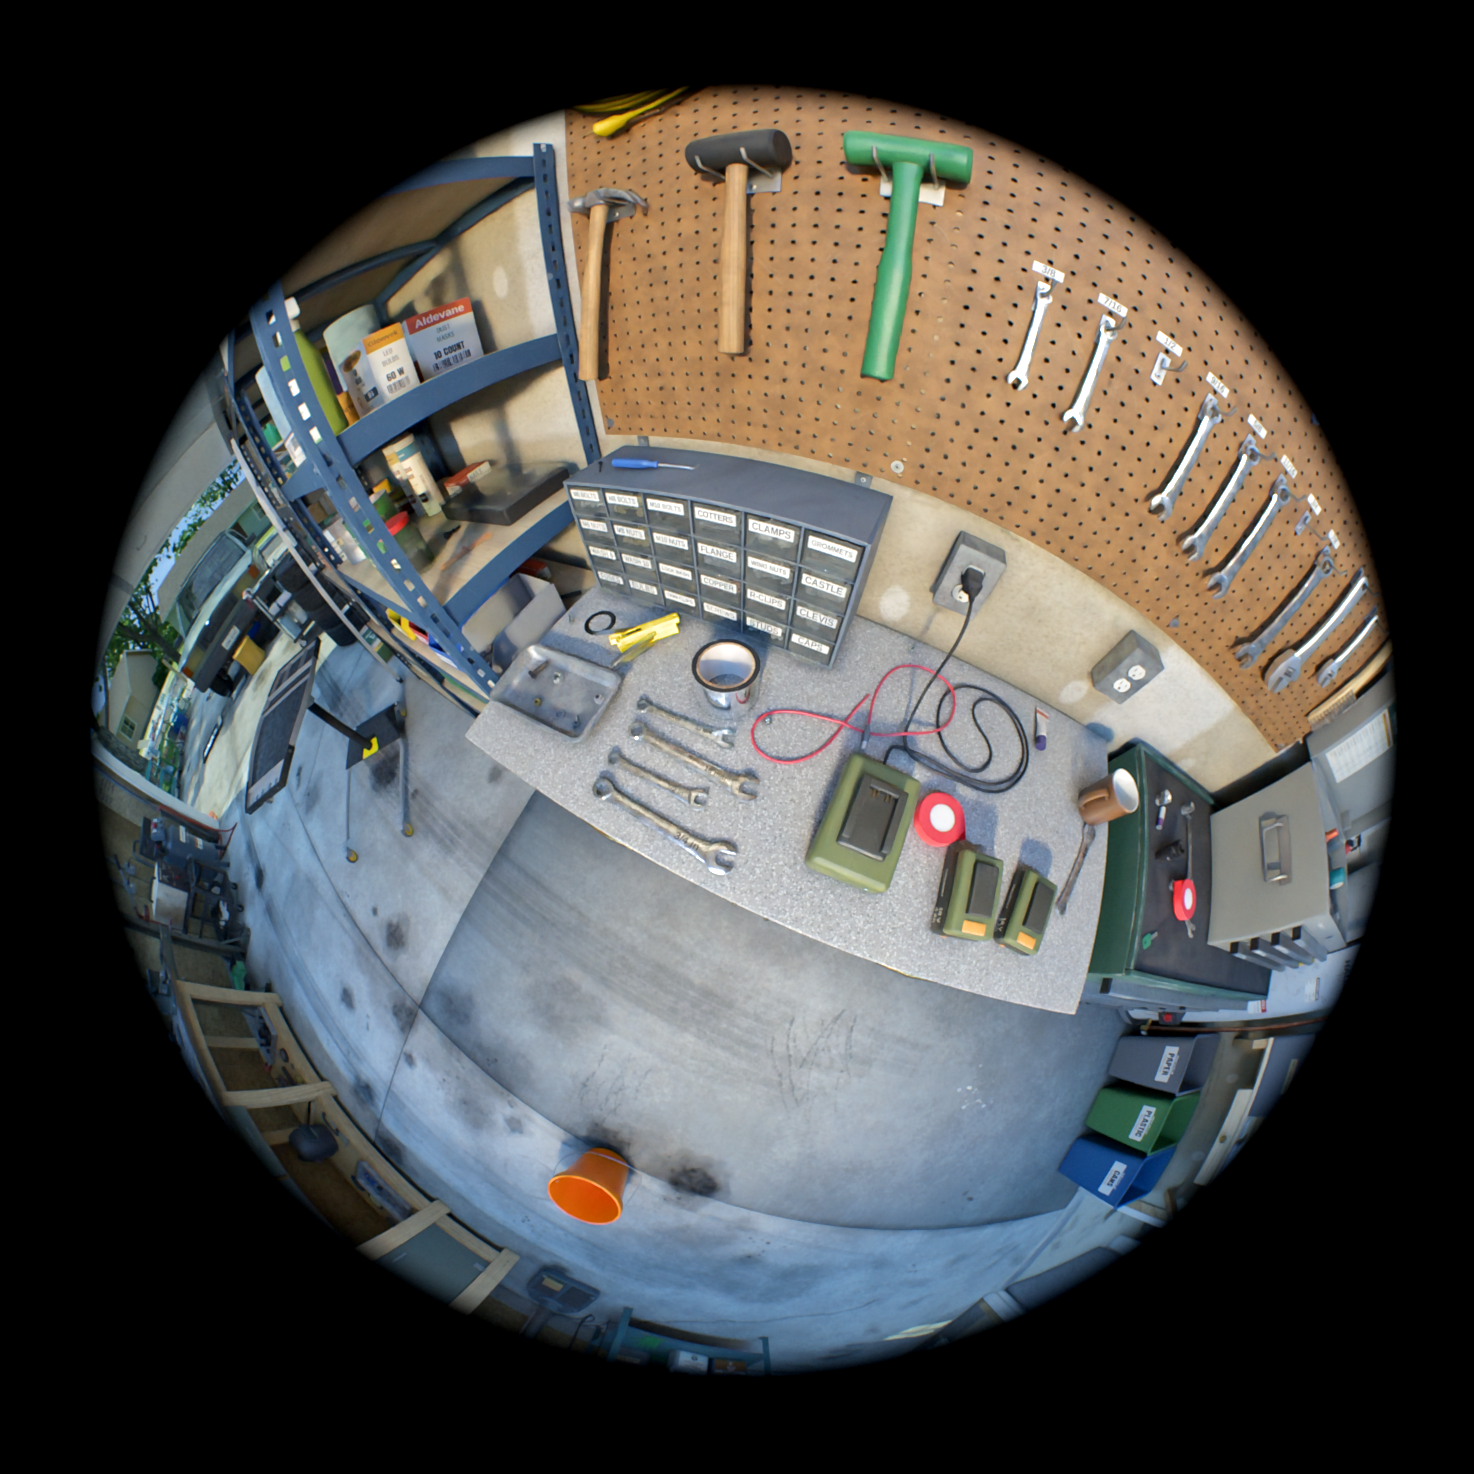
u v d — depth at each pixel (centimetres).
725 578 59.1
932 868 46.1
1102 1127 47.0
